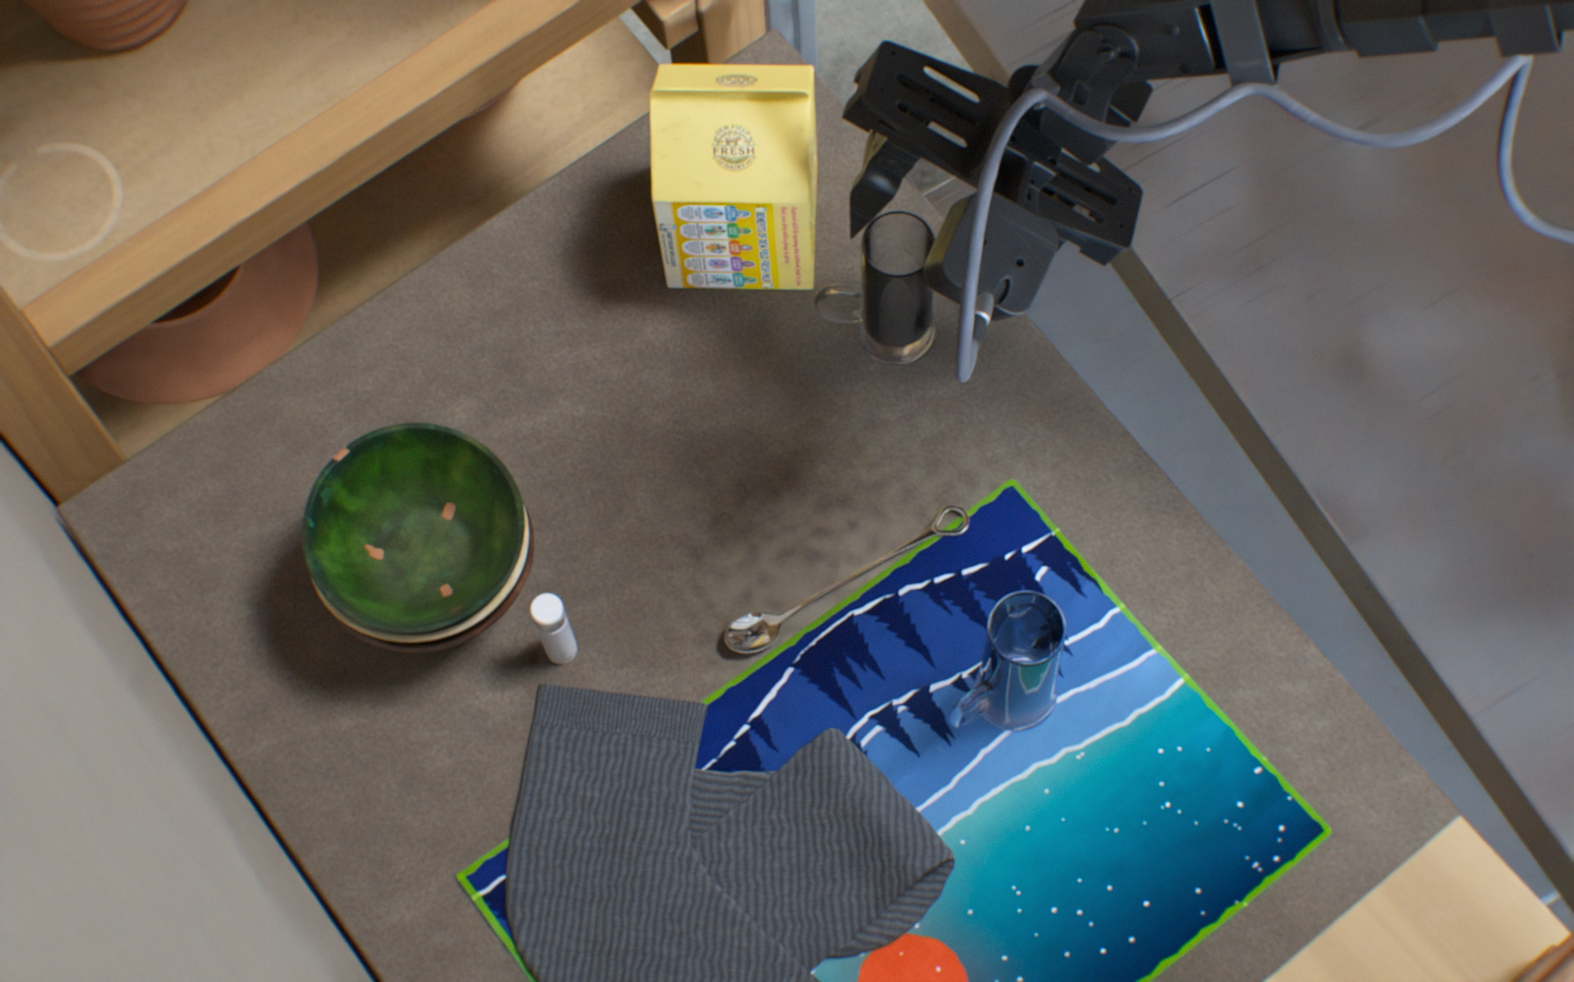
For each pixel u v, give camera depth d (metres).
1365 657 2.073
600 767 1.292
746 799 1.281
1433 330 1.373
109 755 0.751
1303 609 2.090
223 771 1.264
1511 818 1.322
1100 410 1.361
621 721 1.302
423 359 1.385
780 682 1.311
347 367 1.385
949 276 1.134
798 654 1.316
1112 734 1.295
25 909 0.425
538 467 1.360
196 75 1.439
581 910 1.266
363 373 1.383
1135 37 1.116
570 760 1.296
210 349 1.701
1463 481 1.342
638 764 1.289
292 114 1.428
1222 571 1.326
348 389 1.380
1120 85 1.168
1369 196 1.403
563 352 1.384
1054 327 2.188
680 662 1.318
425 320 1.394
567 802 1.287
